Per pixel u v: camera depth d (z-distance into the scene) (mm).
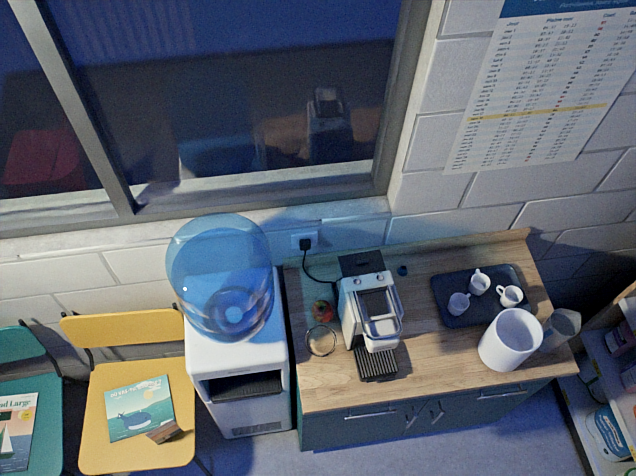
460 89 1267
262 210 1685
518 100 1326
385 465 2371
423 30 1193
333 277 1845
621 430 2045
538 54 1207
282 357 1616
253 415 2110
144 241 1621
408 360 1695
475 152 1479
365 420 1960
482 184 1623
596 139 1515
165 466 1940
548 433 2449
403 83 1320
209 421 2462
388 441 2424
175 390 2082
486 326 1757
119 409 2031
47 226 1598
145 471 2349
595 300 2639
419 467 2369
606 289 2531
